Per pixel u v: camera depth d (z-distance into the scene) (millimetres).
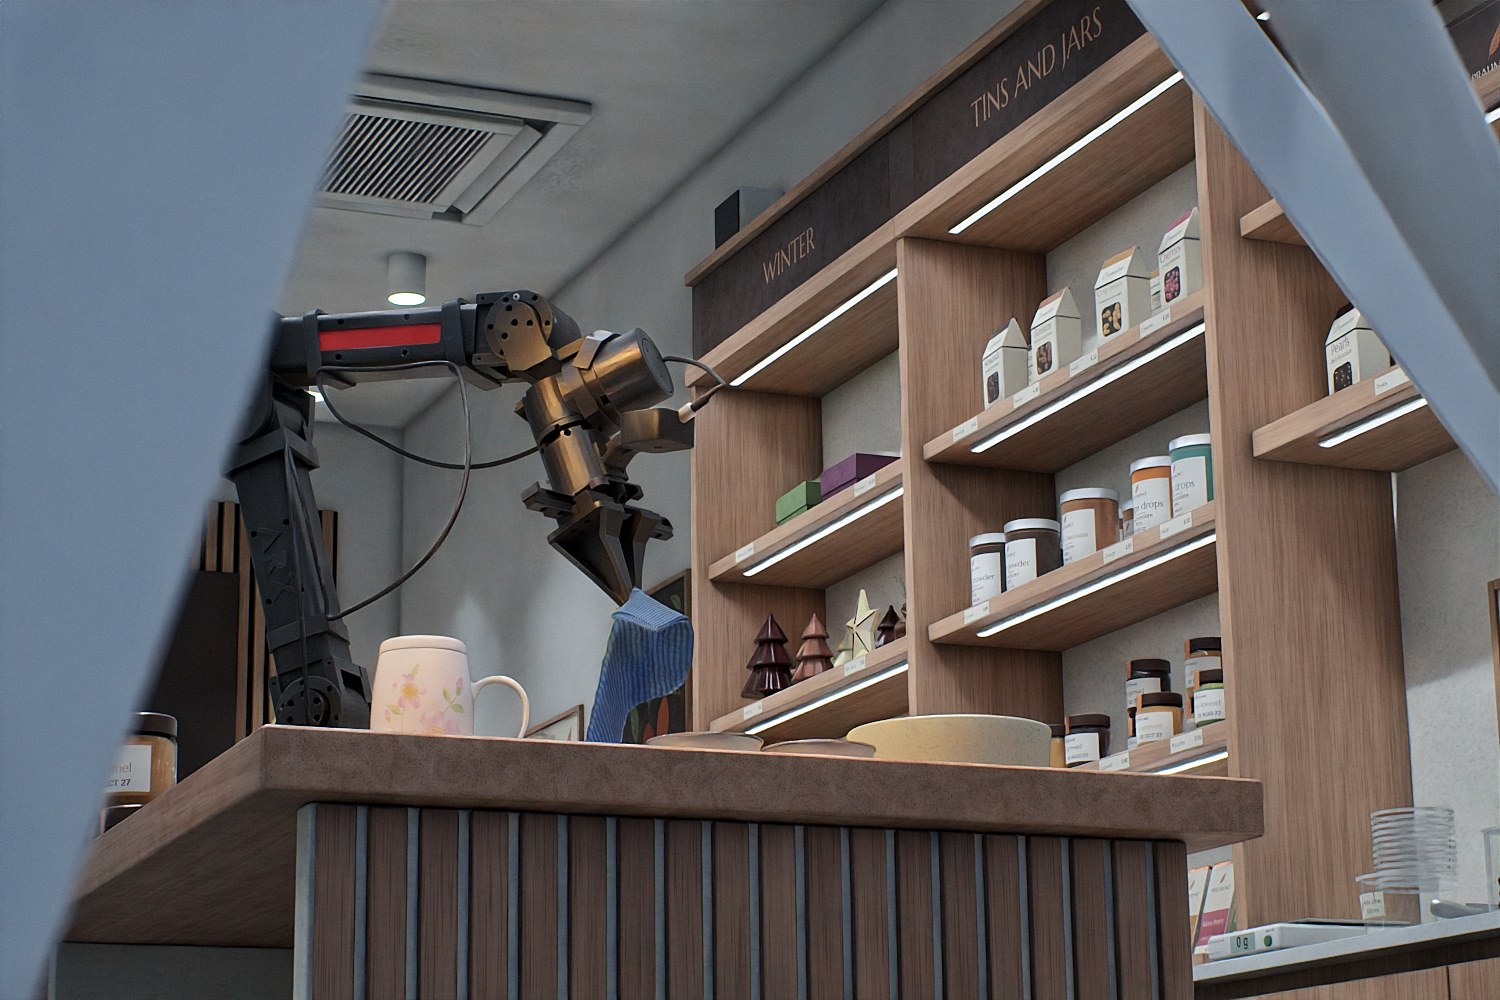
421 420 9144
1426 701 4275
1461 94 259
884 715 5853
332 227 7523
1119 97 4722
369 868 1864
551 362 2441
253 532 2485
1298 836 4195
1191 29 697
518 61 6508
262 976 2684
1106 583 4700
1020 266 5422
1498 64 4090
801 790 1952
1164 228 5066
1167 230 4664
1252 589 4259
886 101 6188
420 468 9112
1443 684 4241
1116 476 5148
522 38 6387
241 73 101
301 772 1827
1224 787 2076
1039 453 5210
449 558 8760
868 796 1970
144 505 102
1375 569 4348
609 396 2402
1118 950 2054
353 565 9172
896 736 2212
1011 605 4904
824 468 6288
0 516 96
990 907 2022
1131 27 4650
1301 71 249
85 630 101
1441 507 4279
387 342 2481
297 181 105
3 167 92
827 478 5697
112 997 2629
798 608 6197
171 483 103
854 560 5980
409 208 7328
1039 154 4960
